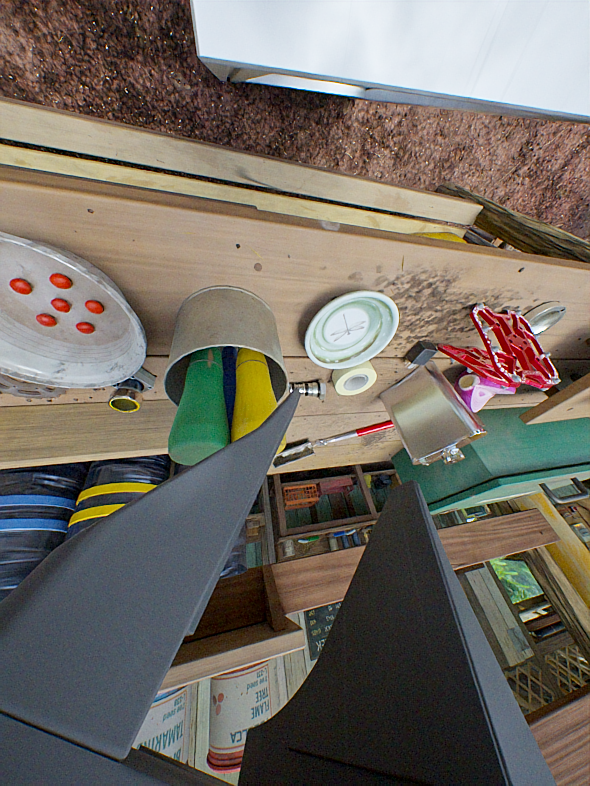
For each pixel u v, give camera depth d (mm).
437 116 704
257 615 418
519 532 599
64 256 135
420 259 212
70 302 185
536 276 250
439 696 57
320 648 2360
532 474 409
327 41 116
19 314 185
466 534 572
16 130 446
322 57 119
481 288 250
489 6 116
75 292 180
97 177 513
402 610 74
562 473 422
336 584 466
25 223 147
